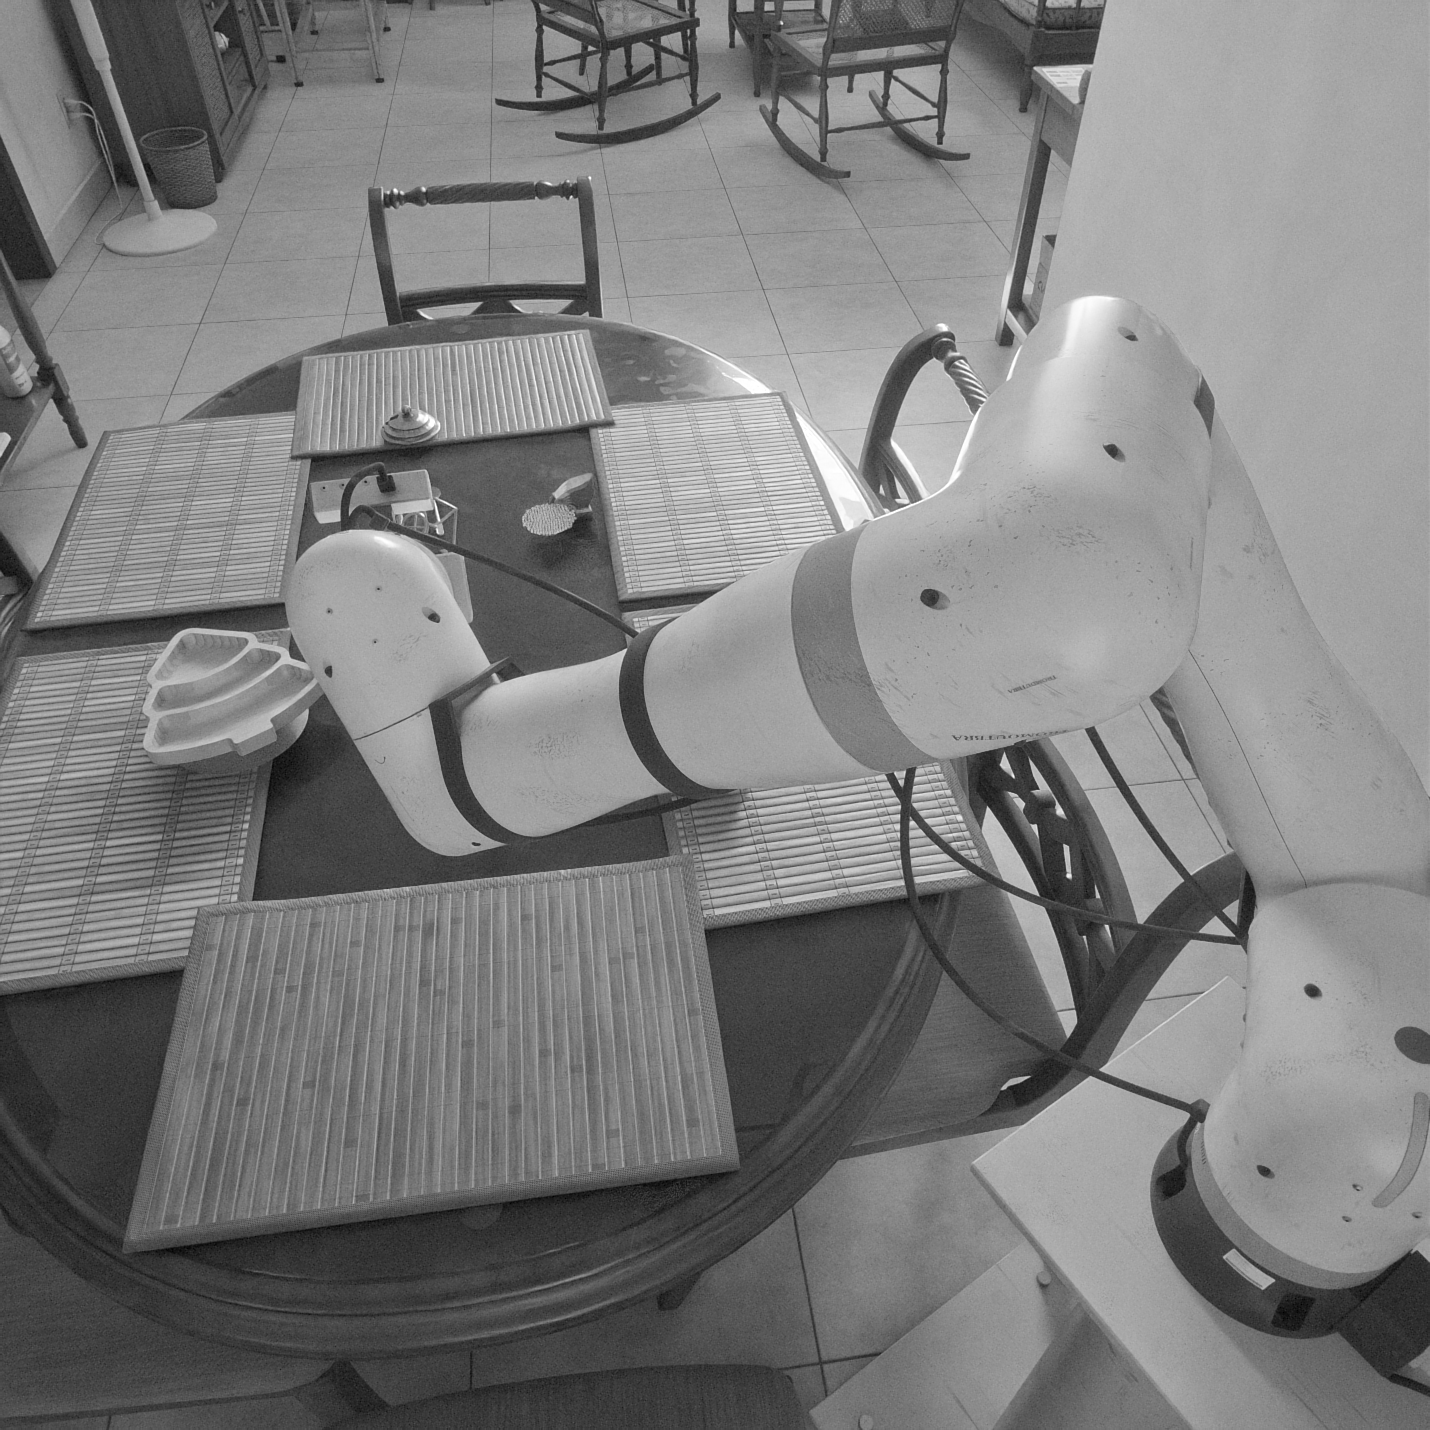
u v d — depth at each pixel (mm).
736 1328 1466
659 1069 903
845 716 520
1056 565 450
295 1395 1057
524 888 1030
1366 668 1777
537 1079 897
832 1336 1459
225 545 1402
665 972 967
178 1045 918
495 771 678
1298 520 1912
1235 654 658
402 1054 913
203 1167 847
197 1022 932
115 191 4251
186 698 1157
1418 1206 619
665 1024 932
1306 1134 635
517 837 713
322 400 1650
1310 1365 741
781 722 540
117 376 3253
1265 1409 723
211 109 4177
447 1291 796
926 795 1109
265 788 1116
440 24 5919
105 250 3879
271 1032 927
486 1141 861
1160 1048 902
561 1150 856
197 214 4041
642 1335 1460
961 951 1325
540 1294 801
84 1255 825
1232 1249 737
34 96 3733
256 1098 886
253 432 1591
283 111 4922
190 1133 866
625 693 607
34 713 1191
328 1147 858
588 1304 806
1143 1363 742
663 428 1598
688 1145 859
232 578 1355
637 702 600
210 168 4125
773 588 545
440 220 4063
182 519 1441
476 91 5119
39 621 1298
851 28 4405
